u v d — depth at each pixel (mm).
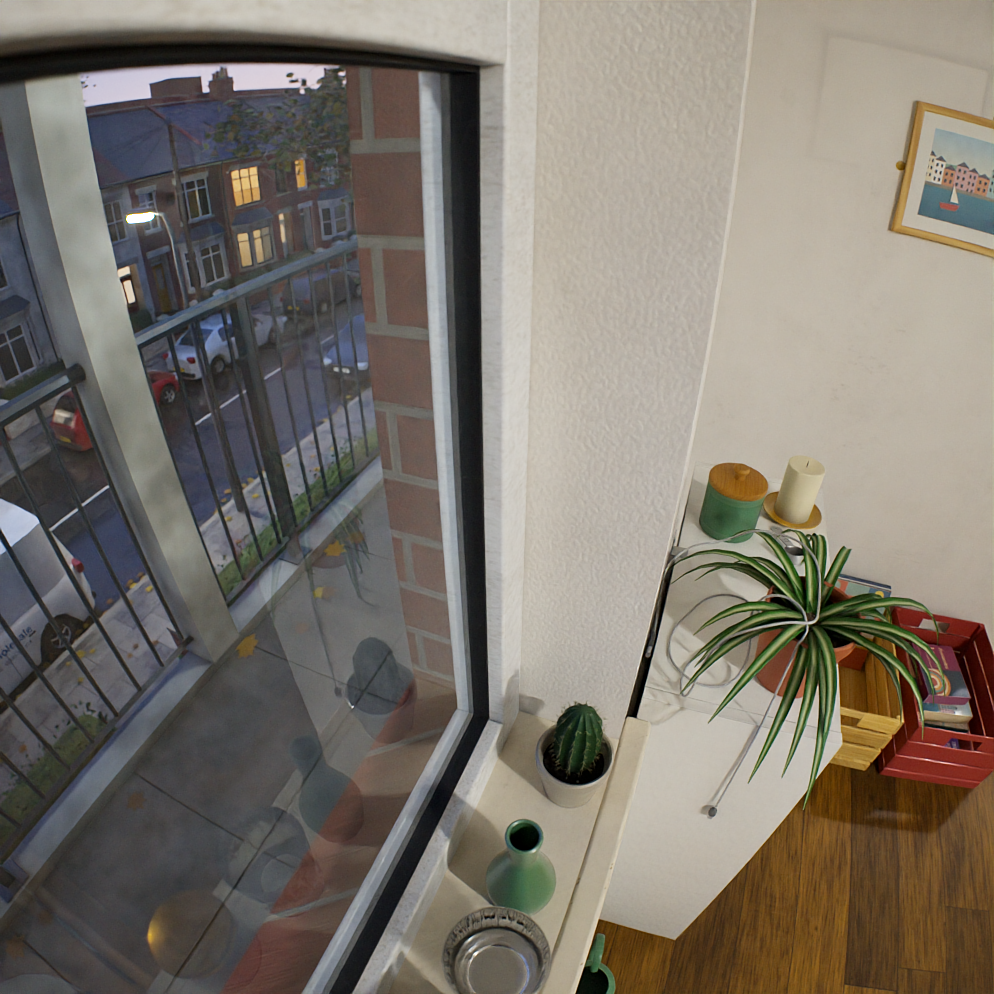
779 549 745
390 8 181
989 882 1218
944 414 1442
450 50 230
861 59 1055
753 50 1138
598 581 556
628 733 697
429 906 521
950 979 1029
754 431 1702
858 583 1779
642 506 492
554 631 618
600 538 527
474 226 348
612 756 591
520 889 468
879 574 1798
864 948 1144
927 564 1708
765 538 767
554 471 504
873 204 1235
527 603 608
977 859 1282
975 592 1687
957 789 1476
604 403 452
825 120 1170
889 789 1511
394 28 187
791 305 1460
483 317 386
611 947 1216
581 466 491
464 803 571
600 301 407
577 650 622
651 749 781
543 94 337
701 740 733
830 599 720
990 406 1373
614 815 608
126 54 113
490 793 631
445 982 461
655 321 401
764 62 1145
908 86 1046
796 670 606
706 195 340
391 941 452
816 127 1188
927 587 1751
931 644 1808
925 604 1788
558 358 444
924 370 1404
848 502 1706
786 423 1649
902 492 1617
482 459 451
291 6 139
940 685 1607
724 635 647
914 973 1064
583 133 344
